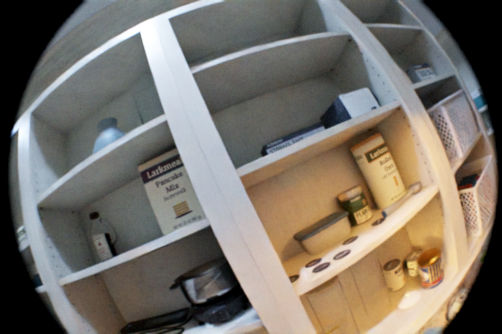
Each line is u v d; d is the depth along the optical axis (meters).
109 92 0.712
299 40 0.549
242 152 0.765
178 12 0.525
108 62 0.569
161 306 0.654
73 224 0.622
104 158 0.476
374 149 0.644
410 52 0.848
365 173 0.688
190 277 0.632
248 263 0.421
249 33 0.796
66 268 0.470
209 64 0.516
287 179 0.759
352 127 0.523
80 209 0.674
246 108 0.794
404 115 0.567
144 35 0.503
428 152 0.500
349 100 0.604
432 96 0.862
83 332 0.351
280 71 0.687
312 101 0.817
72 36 0.577
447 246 0.518
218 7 0.588
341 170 0.777
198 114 0.466
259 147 0.772
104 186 0.627
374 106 0.614
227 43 0.808
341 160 0.783
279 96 0.811
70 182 0.463
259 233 0.432
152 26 0.511
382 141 0.653
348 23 0.558
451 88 0.696
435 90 0.818
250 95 0.771
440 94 0.795
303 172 0.767
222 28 0.706
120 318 0.604
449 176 0.489
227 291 0.516
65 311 0.350
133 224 0.699
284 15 0.745
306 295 0.522
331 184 0.766
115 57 0.569
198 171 0.445
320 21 0.690
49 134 0.598
